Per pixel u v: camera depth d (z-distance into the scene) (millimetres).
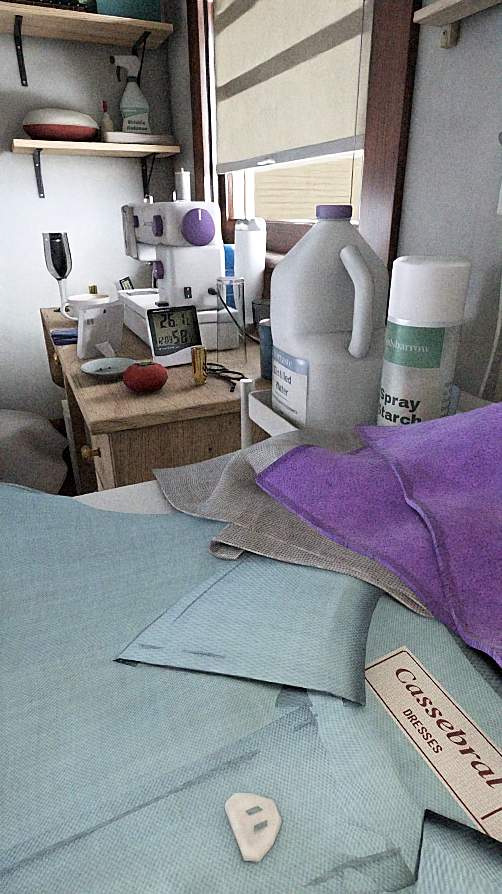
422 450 237
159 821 114
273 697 149
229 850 110
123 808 117
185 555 210
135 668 158
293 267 625
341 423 650
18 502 245
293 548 202
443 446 235
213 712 141
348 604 171
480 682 156
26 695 146
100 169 1806
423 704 149
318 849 108
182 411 794
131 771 126
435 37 745
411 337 458
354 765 125
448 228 783
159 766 127
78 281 1909
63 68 1659
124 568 201
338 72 972
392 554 189
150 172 1788
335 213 621
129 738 135
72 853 109
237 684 150
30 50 1608
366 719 137
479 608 177
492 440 229
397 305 460
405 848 112
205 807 118
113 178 1832
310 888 102
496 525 197
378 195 885
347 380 629
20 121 1664
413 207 842
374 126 865
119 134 1619
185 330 1000
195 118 1575
